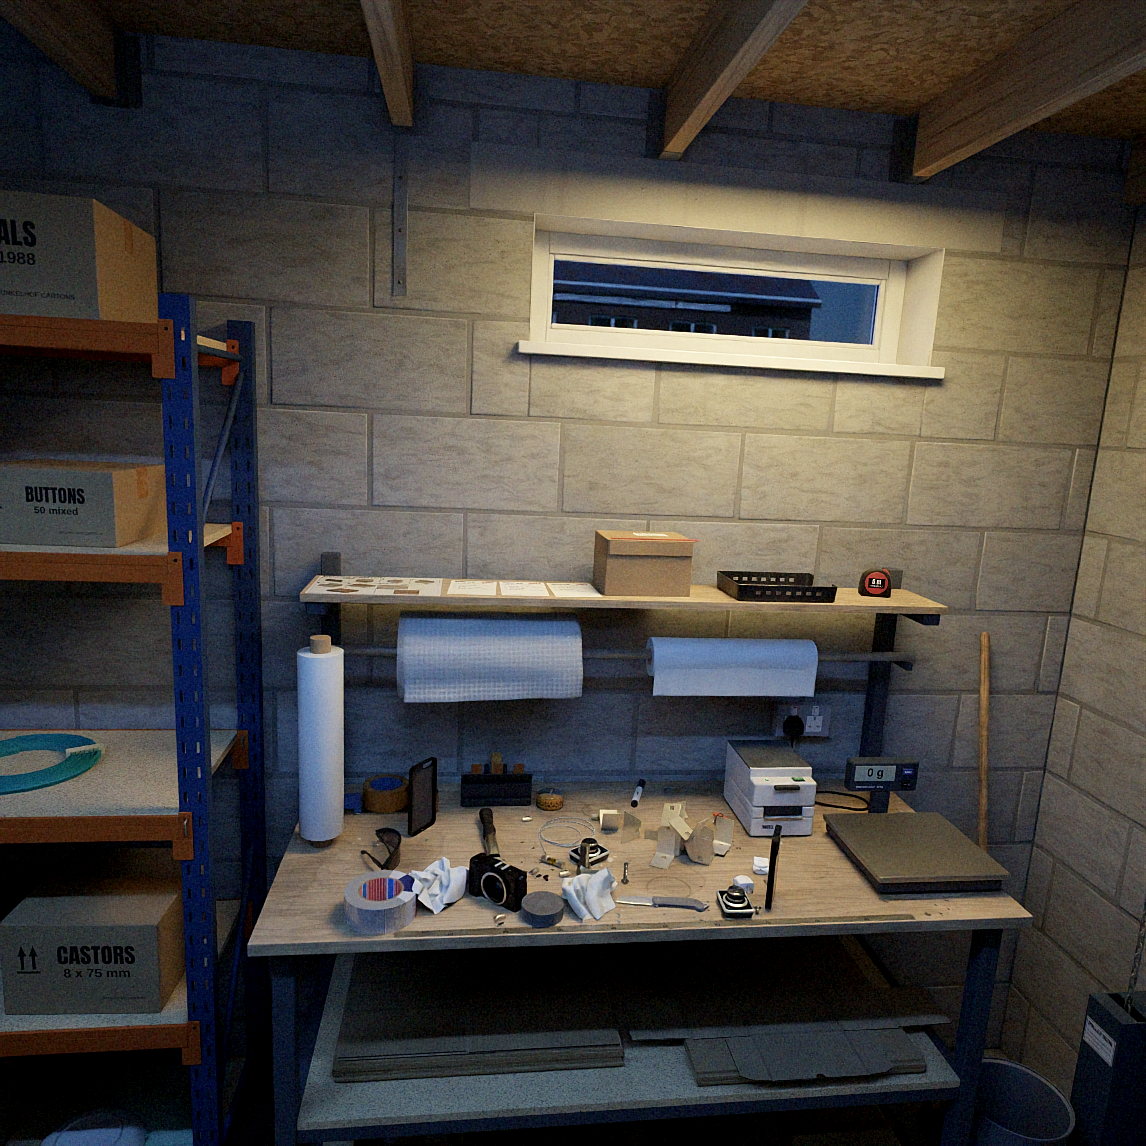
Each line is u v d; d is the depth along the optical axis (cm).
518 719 213.2
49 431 185.6
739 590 188.8
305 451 193.7
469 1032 176.5
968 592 223.2
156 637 197.4
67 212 140.0
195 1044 168.0
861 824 191.4
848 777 196.6
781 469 209.7
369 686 206.5
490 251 190.7
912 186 200.4
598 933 154.6
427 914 157.2
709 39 151.5
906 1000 196.3
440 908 157.8
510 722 213.0
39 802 161.2
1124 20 131.7
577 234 208.6
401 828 188.9
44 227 139.8
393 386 193.6
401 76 151.7
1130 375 209.9
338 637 197.9
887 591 201.9
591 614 210.4
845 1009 192.2
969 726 230.9
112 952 166.5
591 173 190.2
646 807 205.4
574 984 193.1
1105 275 211.3
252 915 209.2
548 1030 178.2
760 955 210.2
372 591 180.0
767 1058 176.0
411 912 154.0
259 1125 213.2
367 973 193.2
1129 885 206.2
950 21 151.0
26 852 202.9
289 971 152.2
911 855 178.5
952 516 218.3
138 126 176.7
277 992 152.7
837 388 207.7
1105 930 213.4
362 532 199.0
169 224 180.9
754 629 216.9
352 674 205.3
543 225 201.7
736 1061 174.7
